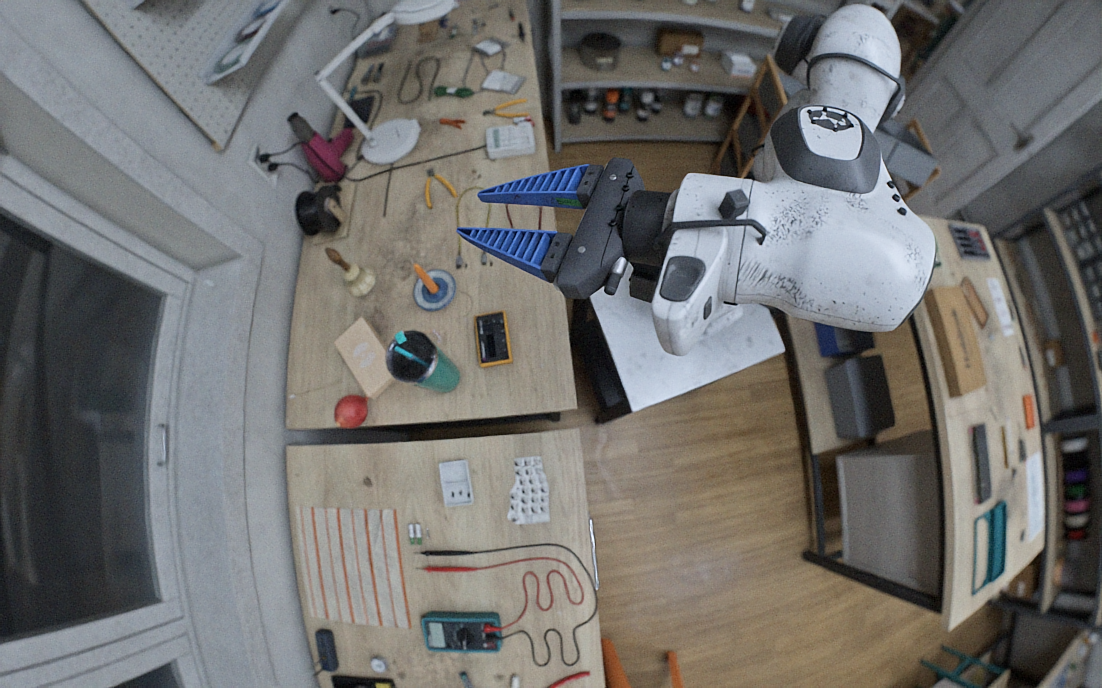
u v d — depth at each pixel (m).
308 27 0.739
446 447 0.728
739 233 0.197
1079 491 0.686
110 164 0.276
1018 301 1.117
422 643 0.624
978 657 1.024
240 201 0.609
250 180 0.634
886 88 0.233
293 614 0.607
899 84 0.218
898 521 0.862
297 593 0.646
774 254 0.192
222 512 0.500
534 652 0.622
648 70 1.418
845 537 1.119
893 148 0.991
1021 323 1.105
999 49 0.702
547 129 1.907
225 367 0.567
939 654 1.098
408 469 0.717
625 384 0.835
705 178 0.216
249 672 0.420
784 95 1.006
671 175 1.820
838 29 0.232
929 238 0.147
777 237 0.189
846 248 0.166
